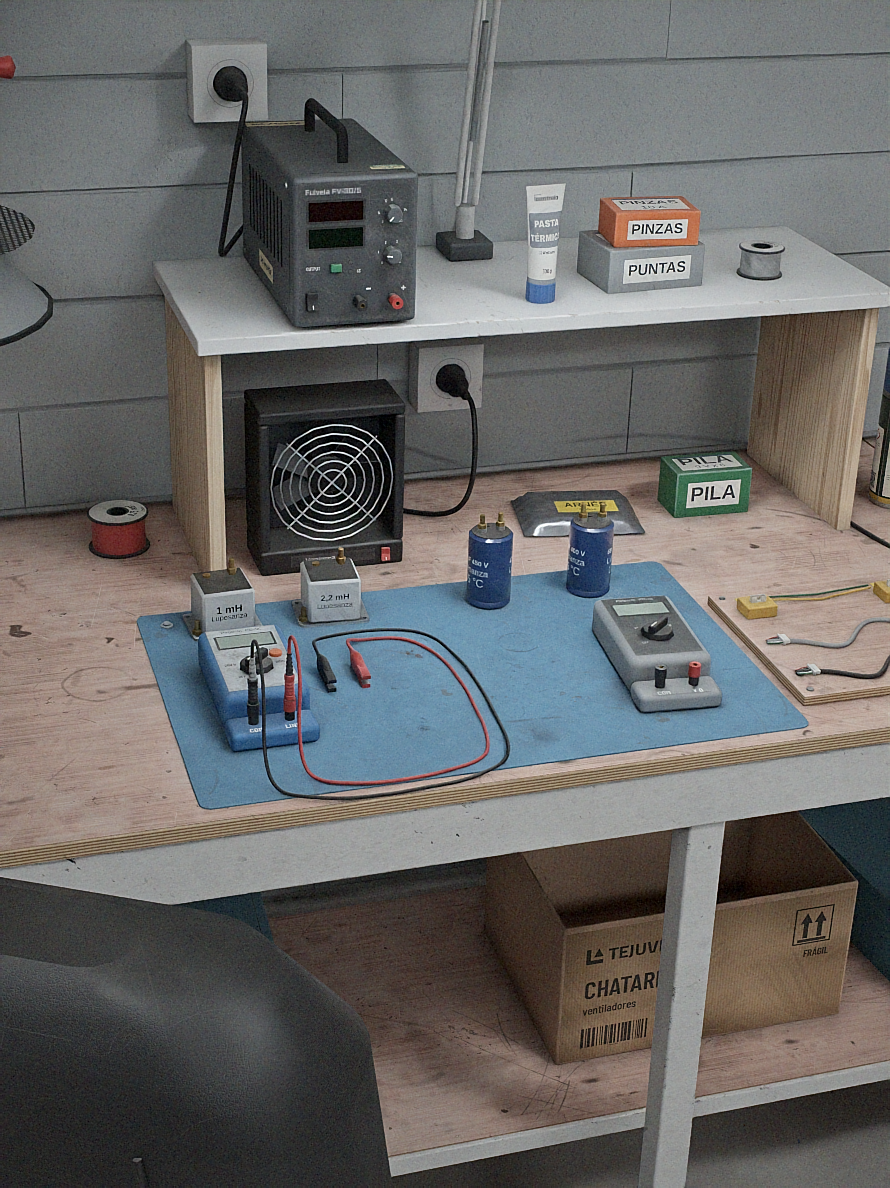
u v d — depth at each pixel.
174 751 1.805
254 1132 0.599
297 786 1.751
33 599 2.088
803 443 2.378
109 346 2.237
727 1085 2.229
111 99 2.115
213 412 2.010
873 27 2.349
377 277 1.977
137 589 2.118
